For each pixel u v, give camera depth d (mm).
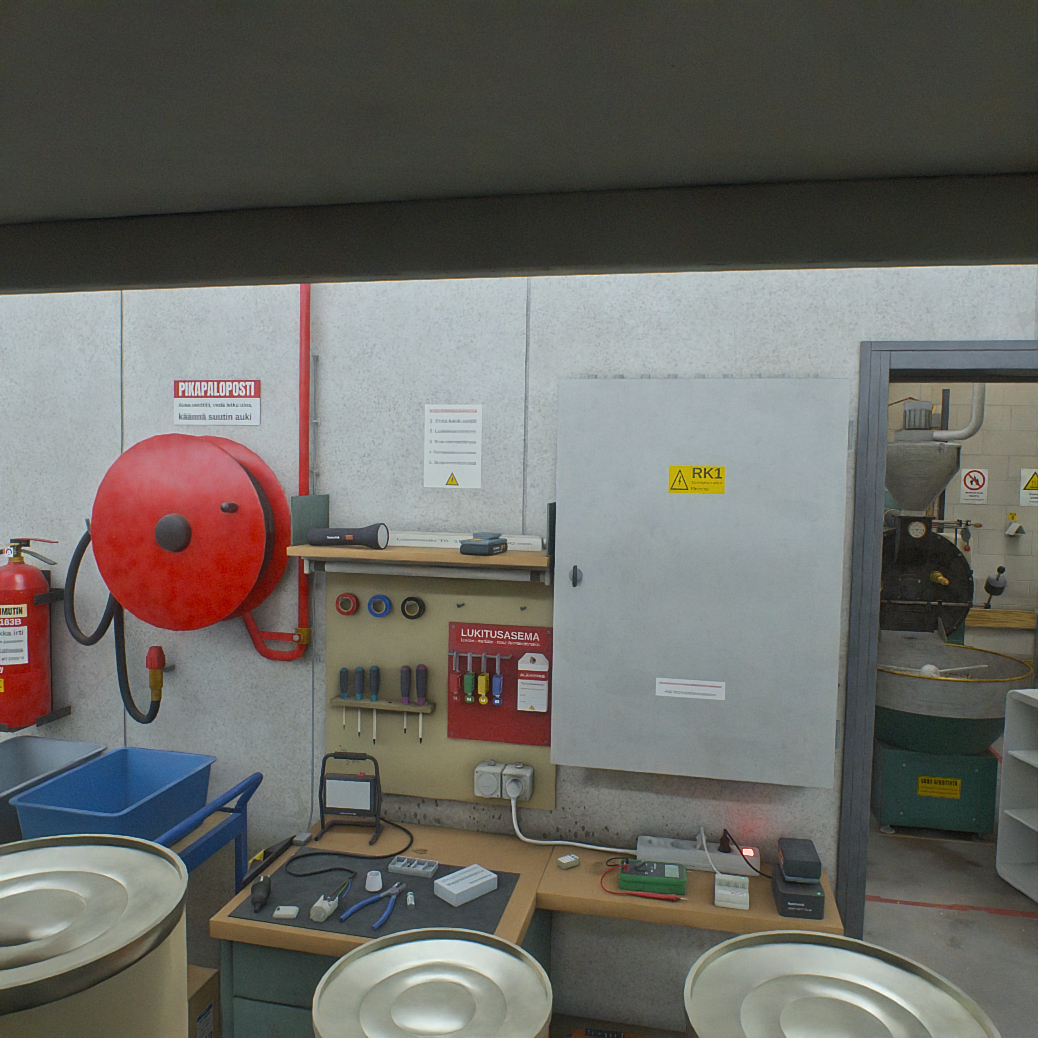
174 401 2251
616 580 1841
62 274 351
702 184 294
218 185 304
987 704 3876
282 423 2191
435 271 317
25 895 271
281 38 198
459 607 2057
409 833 2096
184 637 2285
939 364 1842
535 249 309
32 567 2269
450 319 2082
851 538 1911
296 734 2229
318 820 2228
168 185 305
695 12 183
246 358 2204
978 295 1829
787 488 1756
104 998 234
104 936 249
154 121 247
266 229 331
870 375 1873
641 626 1835
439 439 2100
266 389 2196
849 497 1907
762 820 1984
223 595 2044
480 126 248
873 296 1874
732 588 1790
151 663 2217
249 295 2193
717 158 269
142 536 2084
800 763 1779
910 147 256
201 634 2273
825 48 197
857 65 205
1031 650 6584
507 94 226
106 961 233
